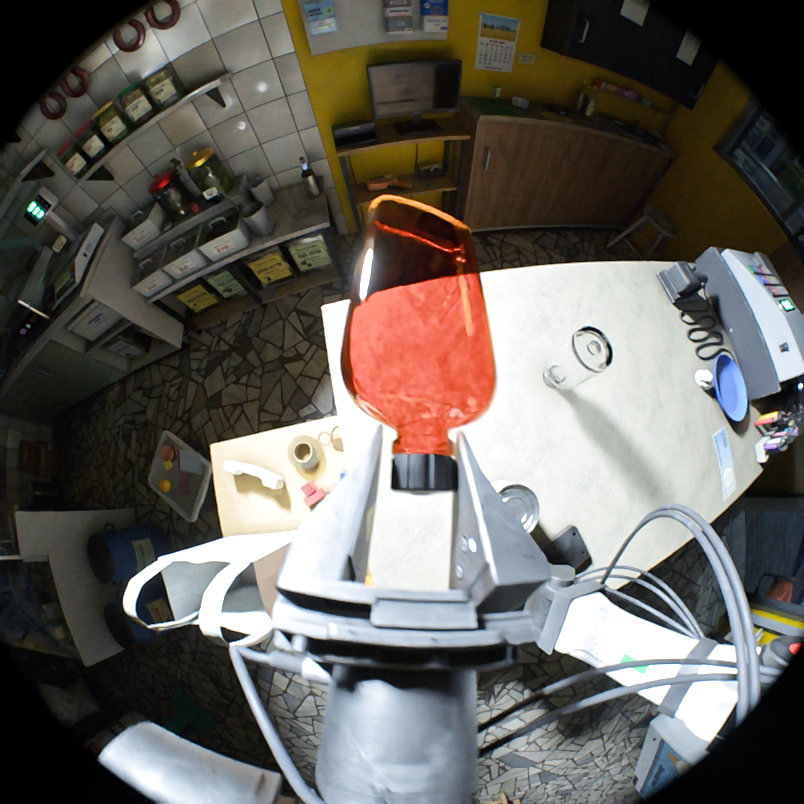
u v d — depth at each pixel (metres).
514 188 1.184
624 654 0.115
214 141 0.765
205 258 1.045
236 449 0.712
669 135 0.727
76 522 0.805
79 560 0.727
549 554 0.340
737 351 0.379
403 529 0.378
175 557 0.405
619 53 0.335
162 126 0.559
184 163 0.795
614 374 0.409
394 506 0.387
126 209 0.831
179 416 1.427
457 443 0.131
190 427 1.403
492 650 0.058
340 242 1.566
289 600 0.066
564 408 0.403
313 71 0.606
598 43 0.330
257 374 1.447
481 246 1.558
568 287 0.456
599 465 0.375
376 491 0.127
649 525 0.337
